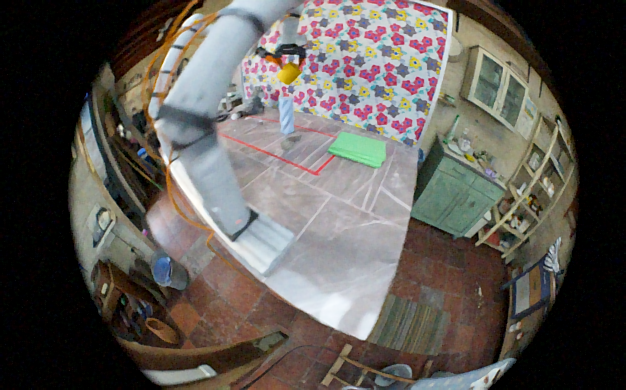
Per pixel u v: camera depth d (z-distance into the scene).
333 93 0.872
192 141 0.170
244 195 0.485
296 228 0.418
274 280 0.314
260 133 0.804
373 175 0.601
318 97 0.938
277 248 0.332
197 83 0.125
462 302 0.861
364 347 0.732
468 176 0.925
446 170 1.018
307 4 0.494
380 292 0.305
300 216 0.447
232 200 0.293
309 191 0.518
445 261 1.204
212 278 0.987
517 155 0.731
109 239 0.299
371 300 0.293
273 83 1.018
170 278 0.677
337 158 0.663
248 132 0.814
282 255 0.348
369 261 0.362
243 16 0.101
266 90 1.091
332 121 0.967
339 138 0.719
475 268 1.088
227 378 0.099
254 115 1.024
